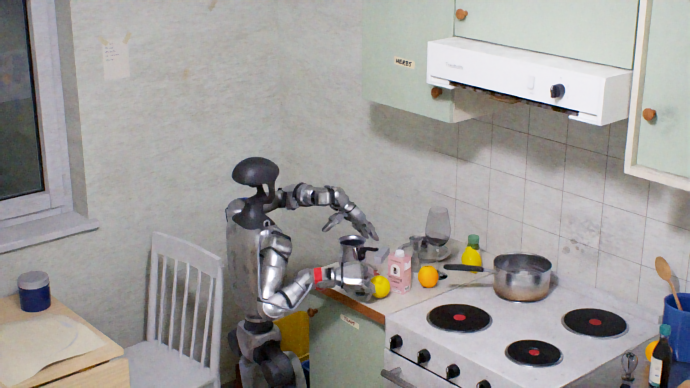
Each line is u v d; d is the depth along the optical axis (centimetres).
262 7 401.7
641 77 245.1
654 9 239.8
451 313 298.6
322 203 316.5
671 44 238.3
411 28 300.8
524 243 330.7
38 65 356.1
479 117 334.1
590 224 308.3
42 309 338.3
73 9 349.1
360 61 375.0
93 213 374.3
